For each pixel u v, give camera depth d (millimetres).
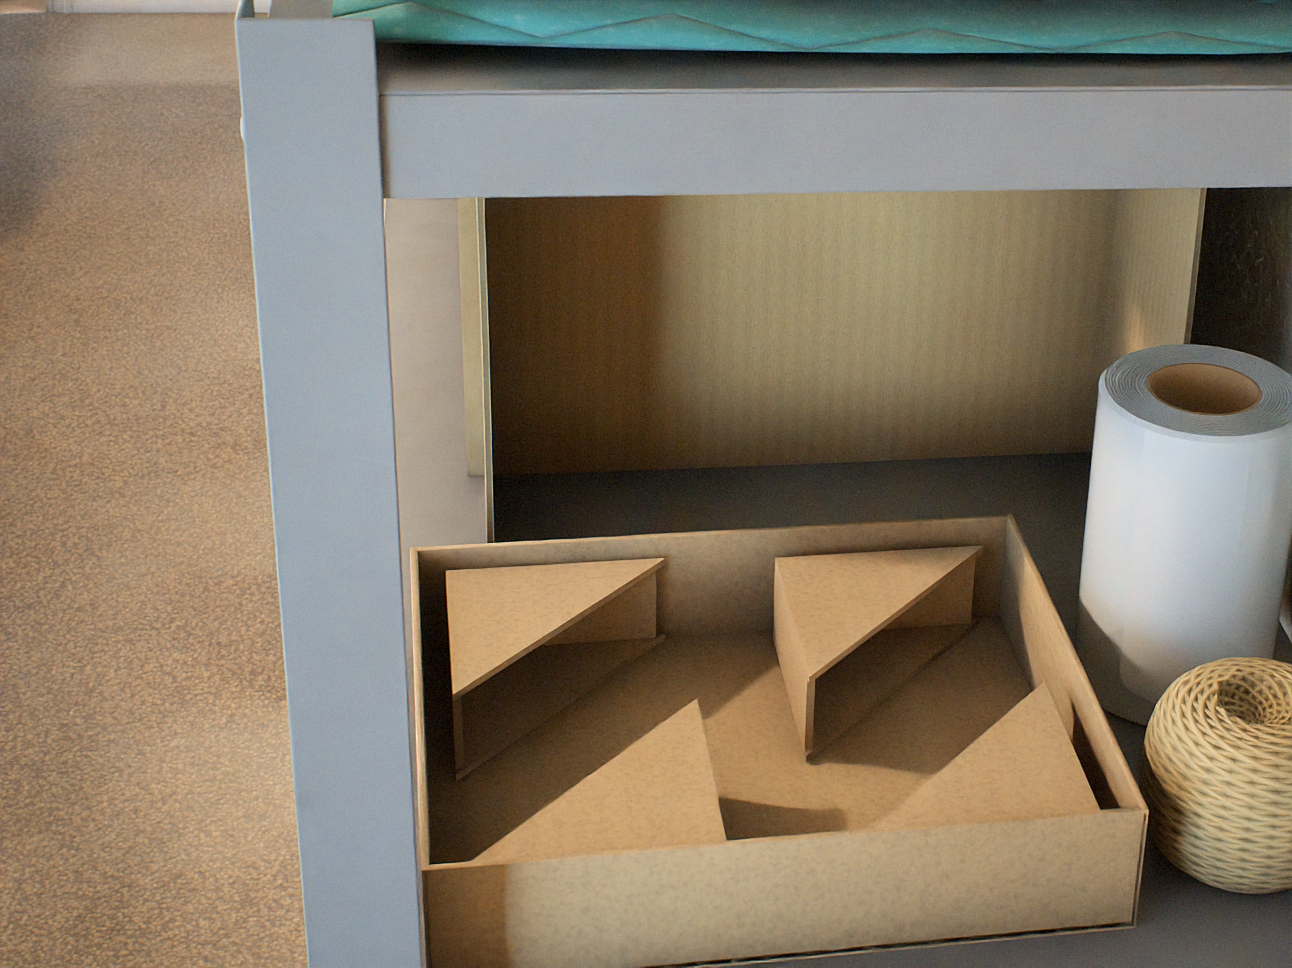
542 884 783
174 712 3409
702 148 645
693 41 647
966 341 1109
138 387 4258
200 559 3769
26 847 3130
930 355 1108
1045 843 817
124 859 3120
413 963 749
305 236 635
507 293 1058
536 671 949
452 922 783
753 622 988
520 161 638
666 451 1107
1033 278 1100
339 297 644
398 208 1358
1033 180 665
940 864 812
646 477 1104
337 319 647
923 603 988
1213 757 835
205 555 3780
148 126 5336
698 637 984
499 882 779
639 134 640
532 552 953
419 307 1247
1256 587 927
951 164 659
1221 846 841
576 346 1075
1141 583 923
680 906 798
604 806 818
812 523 1076
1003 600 1003
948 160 658
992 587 1004
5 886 3060
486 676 885
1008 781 843
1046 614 934
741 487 1101
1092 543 940
